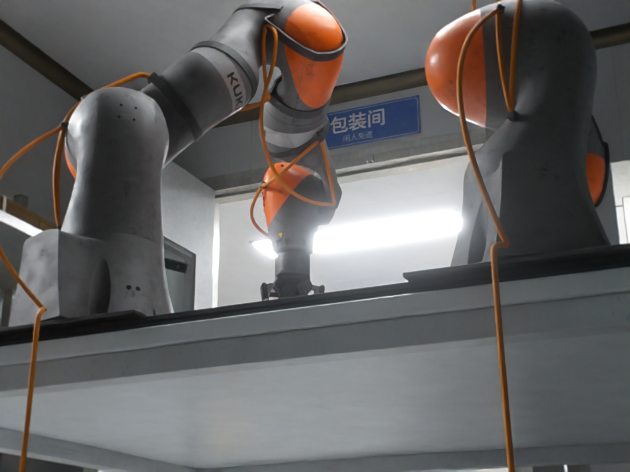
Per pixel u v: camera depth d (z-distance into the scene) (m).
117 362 1.469
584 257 1.250
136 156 1.645
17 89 3.587
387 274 6.203
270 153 2.060
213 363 1.408
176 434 2.190
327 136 3.927
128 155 1.639
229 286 6.396
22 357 1.524
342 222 5.342
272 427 2.128
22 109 3.595
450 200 5.068
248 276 6.206
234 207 5.120
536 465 2.429
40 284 1.555
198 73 1.785
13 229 2.755
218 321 1.414
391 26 3.534
